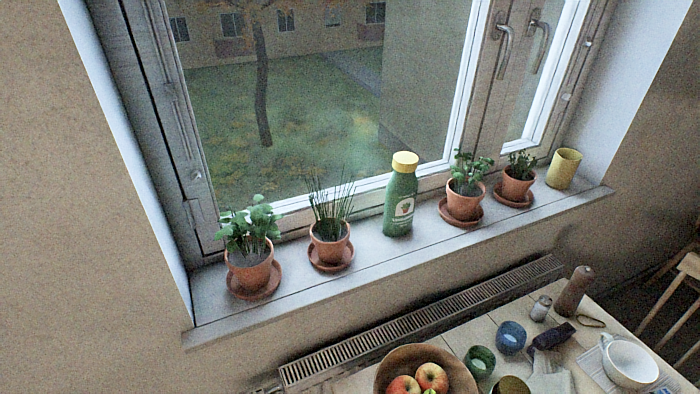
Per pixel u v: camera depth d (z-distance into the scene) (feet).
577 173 4.178
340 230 2.984
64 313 2.043
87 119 1.560
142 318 2.304
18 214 1.653
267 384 3.373
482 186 3.399
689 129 4.184
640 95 3.390
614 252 5.456
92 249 1.902
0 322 1.908
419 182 3.609
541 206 3.692
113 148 1.671
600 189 3.929
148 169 2.392
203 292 2.793
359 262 3.055
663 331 5.914
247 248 2.785
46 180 1.624
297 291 2.810
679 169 4.733
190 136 2.396
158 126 2.264
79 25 1.542
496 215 3.562
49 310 1.992
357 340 3.357
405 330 3.397
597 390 2.792
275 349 3.112
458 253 3.219
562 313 3.305
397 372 2.821
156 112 2.324
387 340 3.462
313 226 2.970
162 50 2.041
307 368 3.258
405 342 3.395
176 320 2.438
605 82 3.648
